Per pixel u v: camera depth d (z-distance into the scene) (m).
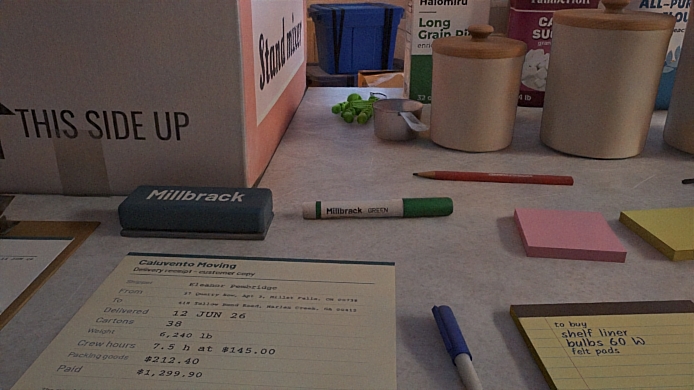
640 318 0.378
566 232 0.486
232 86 0.524
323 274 0.439
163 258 0.460
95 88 0.530
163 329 0.374
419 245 0.484
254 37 0.566
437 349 0.358
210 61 0.516
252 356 0.350
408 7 0.904
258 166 0.607
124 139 0.549
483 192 0.592
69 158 0.559
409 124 0.673
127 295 0.410
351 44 3.619
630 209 0.555
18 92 0.536
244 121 0.540
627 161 0.682
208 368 0.339
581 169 0.656
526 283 0.430
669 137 0.732
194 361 0.345
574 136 0.687
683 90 0.701
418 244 0.486
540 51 0.879
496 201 0.571
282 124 0.745
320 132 0.783
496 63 0.659
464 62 0.664
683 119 0.704
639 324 0.372
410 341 0.365
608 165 0.669
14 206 0.552
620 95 0.652
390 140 0.748
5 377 0.332
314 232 0.505
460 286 0.426
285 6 0.746
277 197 0.576
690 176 0.638
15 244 0.471
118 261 0.456
